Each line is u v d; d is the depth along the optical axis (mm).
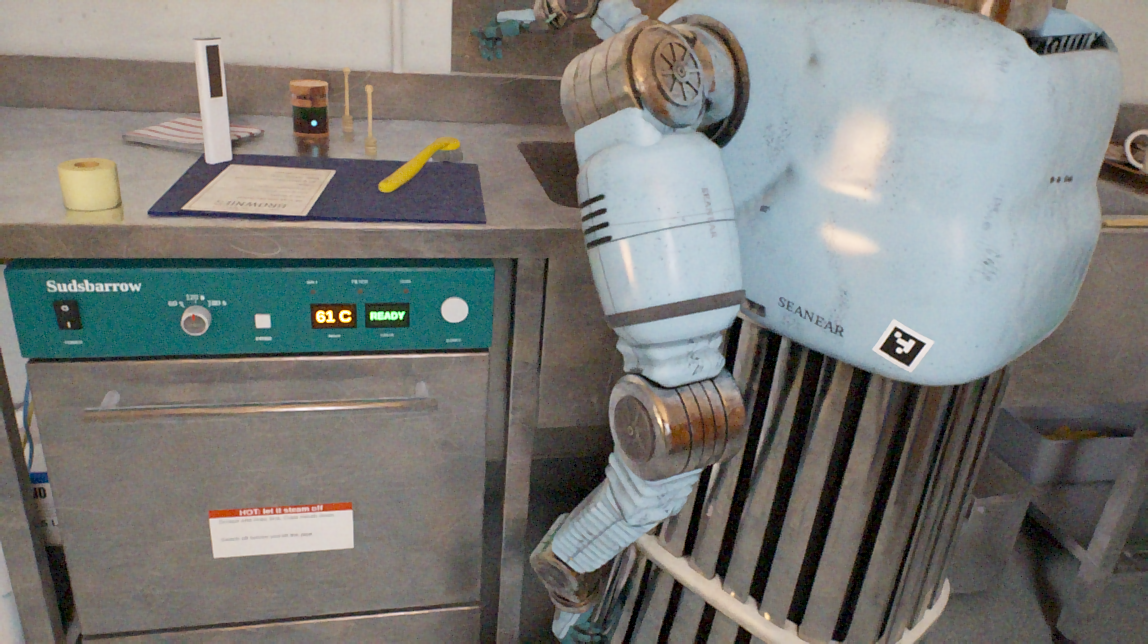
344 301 1149
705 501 913
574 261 1151
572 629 1080
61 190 1063
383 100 1633
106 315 1094
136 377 1136
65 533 1213
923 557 833
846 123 665
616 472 795
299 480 1252
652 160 663
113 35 1513
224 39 1550
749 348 822
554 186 1634
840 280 695
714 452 721
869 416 753
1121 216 1409
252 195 1150
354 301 1152
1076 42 699
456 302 1175
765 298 756
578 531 893
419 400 1172
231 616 1330
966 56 610
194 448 1197
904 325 671
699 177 671
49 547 1619
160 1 1505
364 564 1338
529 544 1934
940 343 666
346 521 1297
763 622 886
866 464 770
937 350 669
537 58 1671
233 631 1345
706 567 935
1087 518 1844
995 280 645
